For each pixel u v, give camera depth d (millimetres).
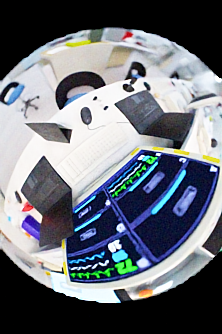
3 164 637
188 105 282
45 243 159
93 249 124
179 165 174
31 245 239
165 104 497
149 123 454
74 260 97
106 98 382
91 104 369
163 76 1276
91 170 403
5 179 683
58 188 372
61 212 286
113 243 123
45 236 196
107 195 275
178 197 122
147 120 447
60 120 341
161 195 155
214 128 1338
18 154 803
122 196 231
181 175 151
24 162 305
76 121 367
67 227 205
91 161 391
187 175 137
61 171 367
